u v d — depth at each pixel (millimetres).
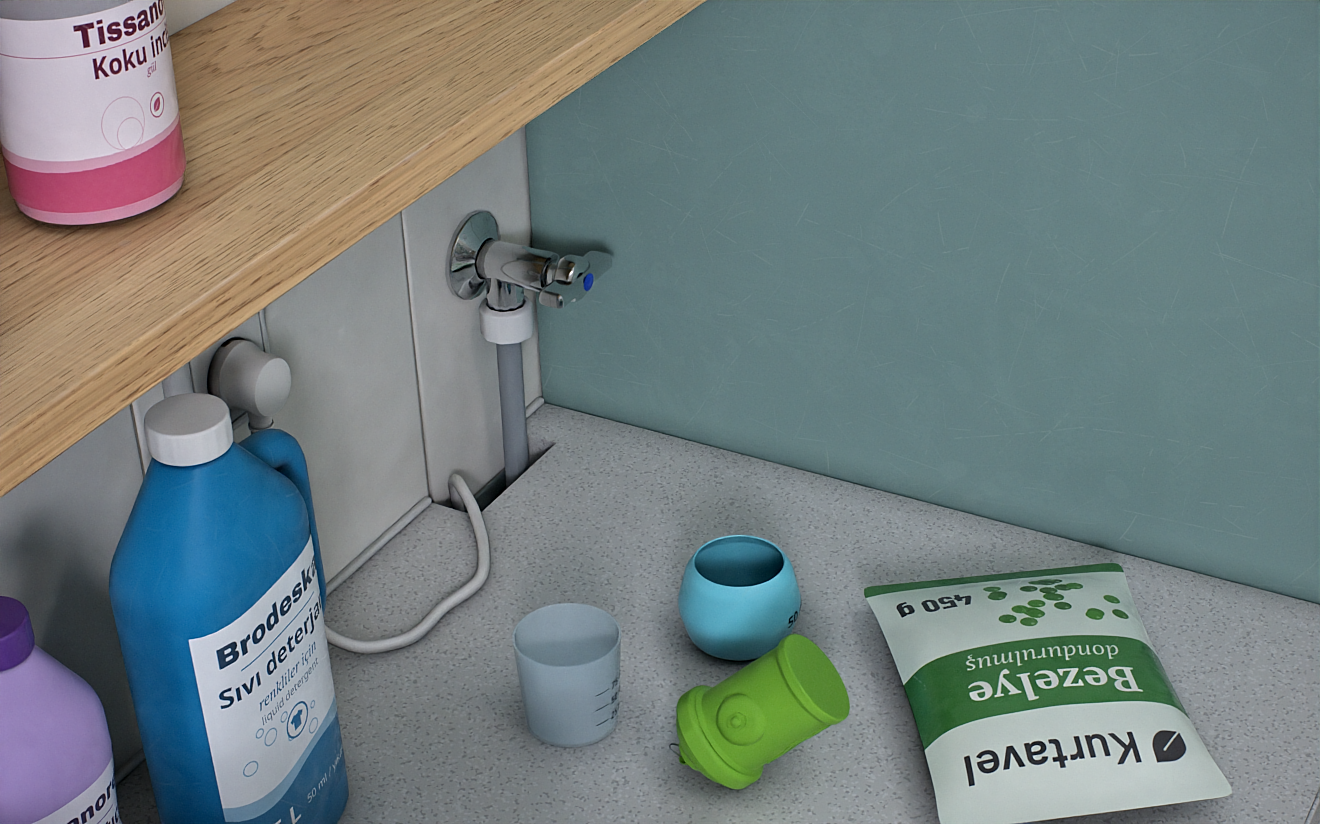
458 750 1205
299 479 1091
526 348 1493
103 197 875
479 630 1300
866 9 1247
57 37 834
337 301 1274
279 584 1039
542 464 1456
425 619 1298
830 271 1353
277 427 1251
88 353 798
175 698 1020
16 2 890
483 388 1454
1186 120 1183
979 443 1363
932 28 1232
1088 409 1311
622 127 1374
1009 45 1214
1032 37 1204
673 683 1252
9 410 764
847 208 1323
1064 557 1347
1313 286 1195
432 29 1068
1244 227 1198
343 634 1299
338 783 1142
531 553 1368
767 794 1167
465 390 1433
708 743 1141
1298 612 1289
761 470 1443
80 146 860
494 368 1461
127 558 997
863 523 1386
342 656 1281
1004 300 1301
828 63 1278
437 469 1426
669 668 1264
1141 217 1228
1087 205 1241
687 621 1256
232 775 1047
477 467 1473
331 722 1121
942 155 1272
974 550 1357
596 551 1368
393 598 1330
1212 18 1145
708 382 1445
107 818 979
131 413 1131
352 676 1264
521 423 1446
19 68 844
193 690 1014
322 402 1287
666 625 1300
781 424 1433
